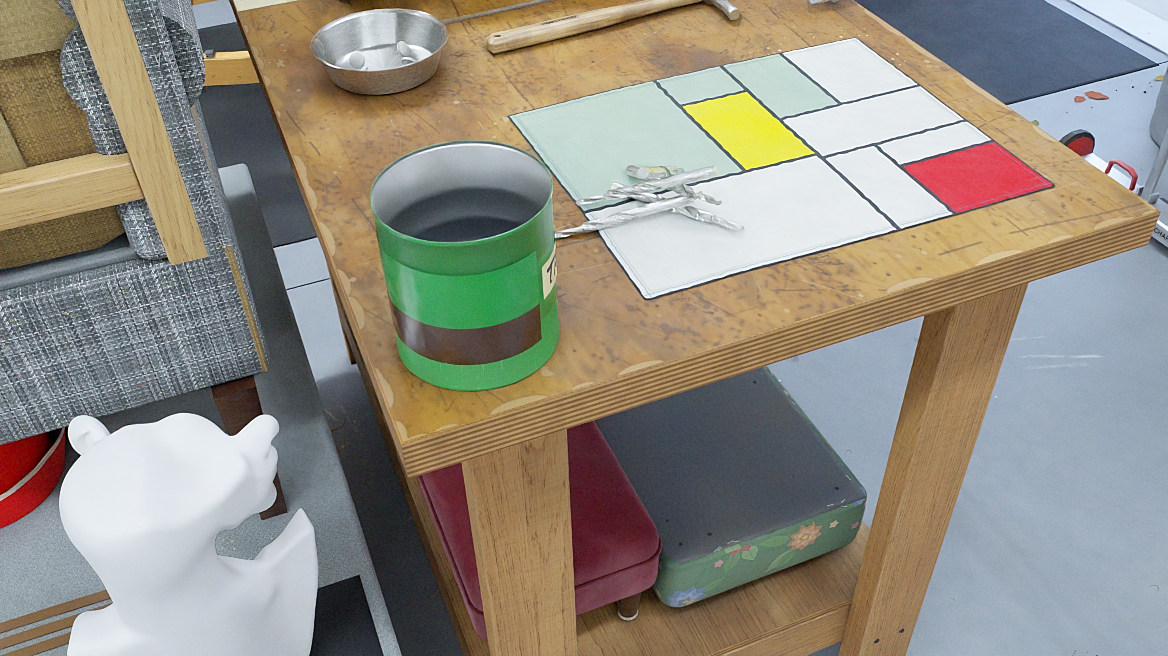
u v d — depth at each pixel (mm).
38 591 1157
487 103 1117
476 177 816
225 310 1087
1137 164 2532
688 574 1308
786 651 1414
